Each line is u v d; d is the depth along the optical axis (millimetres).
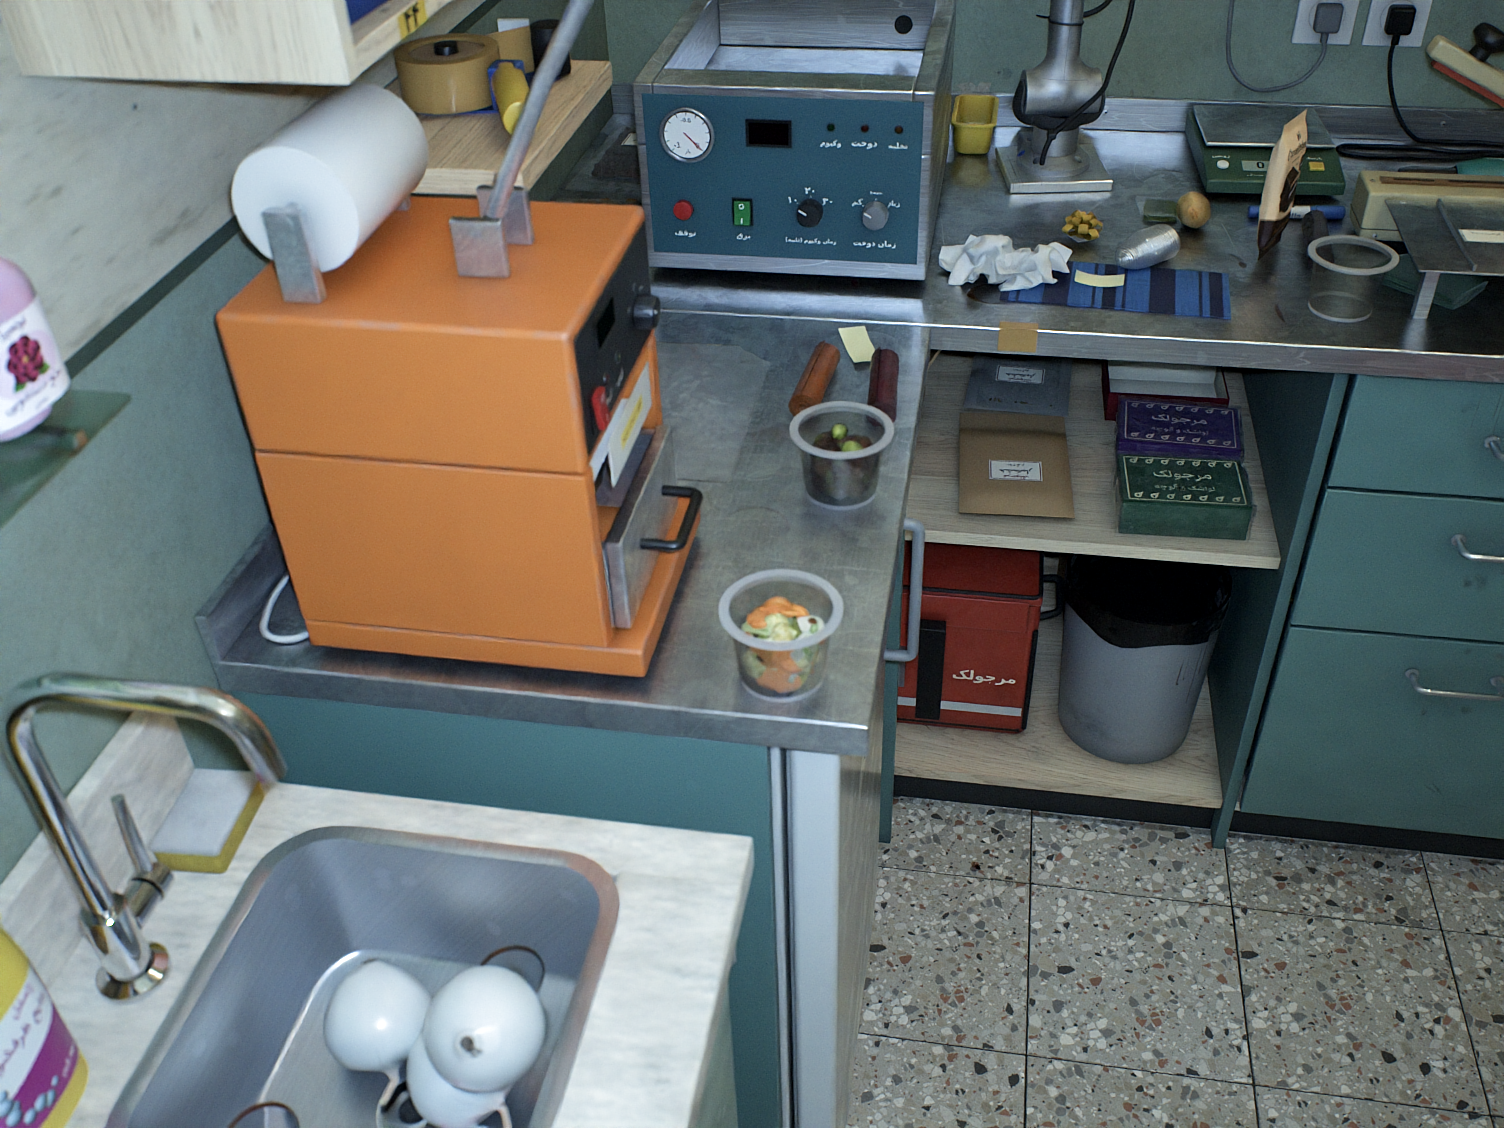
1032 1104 1812
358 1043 1017
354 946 1156
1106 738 2141
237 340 1007
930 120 1595
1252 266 1755
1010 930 2036
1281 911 2051
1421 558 1746
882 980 1973
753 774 1165
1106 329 1630
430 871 1092
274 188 976
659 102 1636
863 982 1873
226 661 1194
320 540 1113
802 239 1710
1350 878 2094
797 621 1140
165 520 1115
